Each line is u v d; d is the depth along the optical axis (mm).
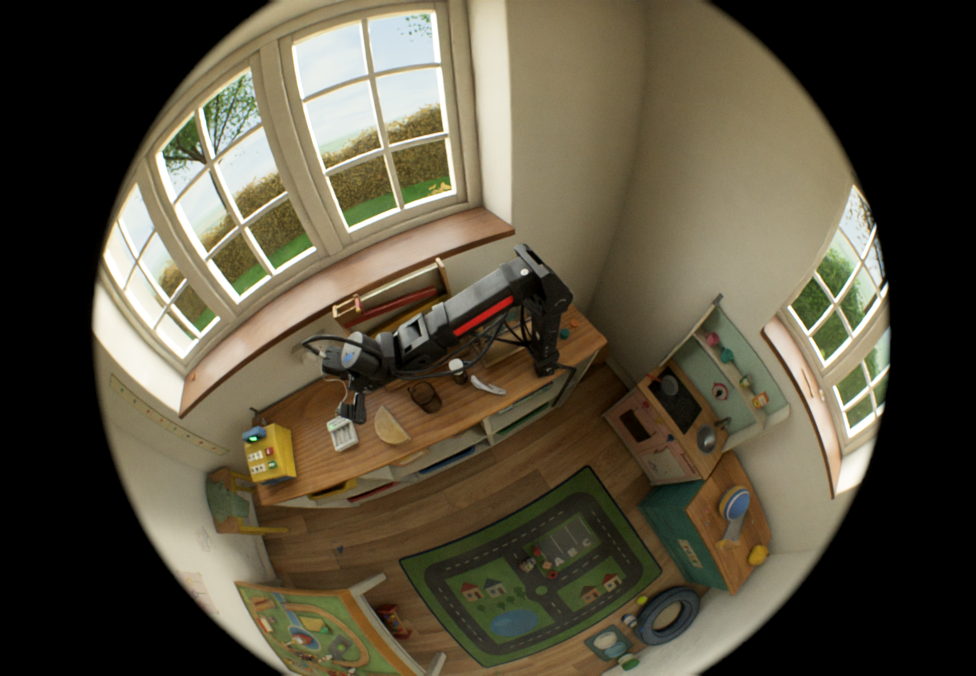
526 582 766
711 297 676
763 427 438
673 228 718
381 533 943
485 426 793
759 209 324
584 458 1193
